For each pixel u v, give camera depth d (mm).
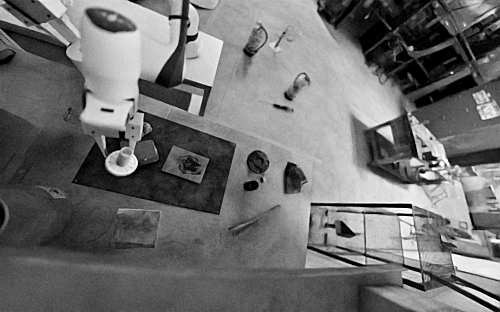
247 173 771
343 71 3654
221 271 191
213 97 1819
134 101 296
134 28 227
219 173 705
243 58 2220
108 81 241
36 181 428
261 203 760
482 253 2996
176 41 318
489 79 4454
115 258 158
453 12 3286
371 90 4182
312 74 2937
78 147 499
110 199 505
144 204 548
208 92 915
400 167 3237
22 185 351
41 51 1166
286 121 2241
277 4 3187
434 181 3054
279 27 2923
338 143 2681
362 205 1107
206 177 675
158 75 323
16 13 317
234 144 776
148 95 1259
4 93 440
